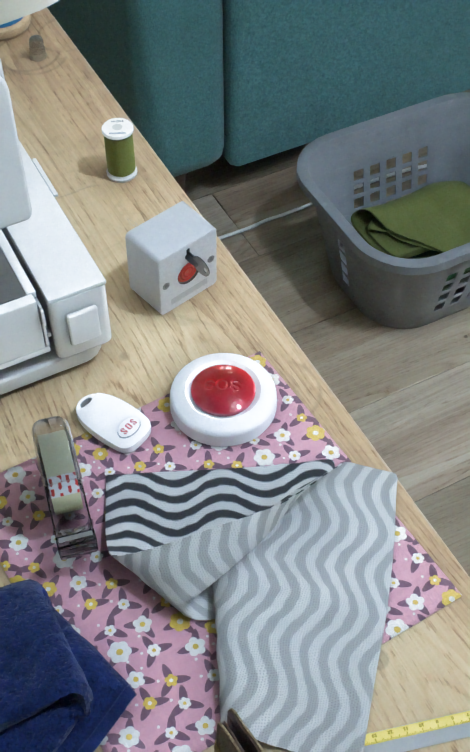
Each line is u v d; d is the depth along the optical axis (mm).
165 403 818
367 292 1798
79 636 679
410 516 755
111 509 755
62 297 767
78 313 781
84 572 727
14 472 778
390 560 730
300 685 671
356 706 666
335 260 1865
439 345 1833
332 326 1861
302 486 741
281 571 710
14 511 757
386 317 1830
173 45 1716
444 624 702
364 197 1945
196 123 1855
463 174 1999
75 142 1017
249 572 707
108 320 810
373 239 1868
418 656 688
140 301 886
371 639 693
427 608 709
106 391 826
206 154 1918
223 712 654
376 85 1993
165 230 847
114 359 847
